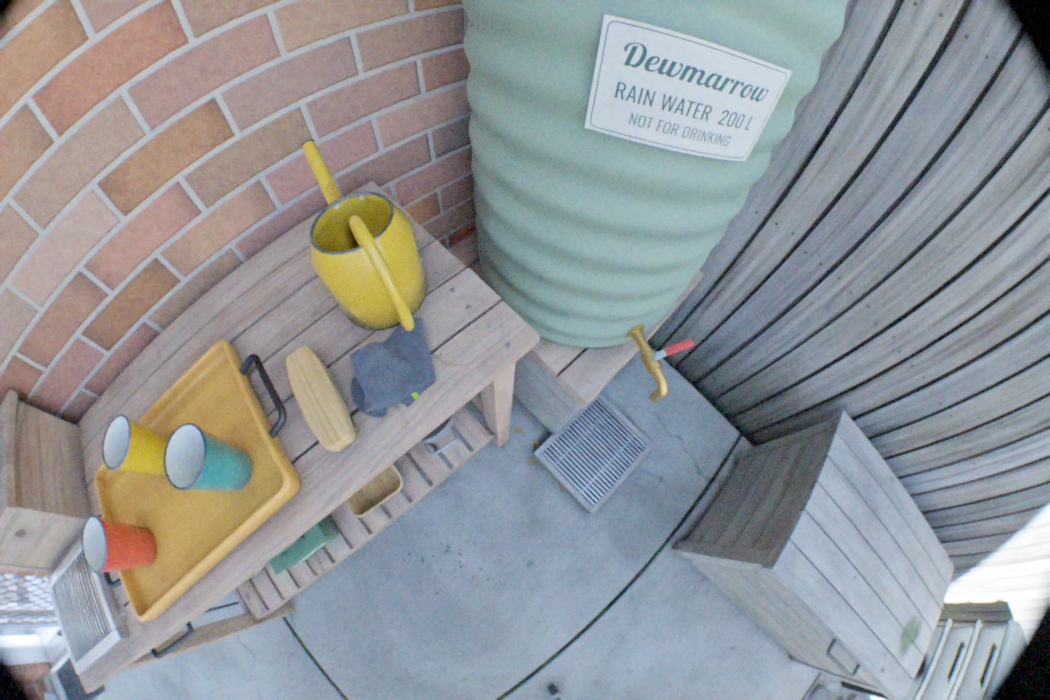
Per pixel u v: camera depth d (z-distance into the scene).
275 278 0.507
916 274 0.415
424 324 0.468
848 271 0.569
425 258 0.525
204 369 0.409
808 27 0.157
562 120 0.323
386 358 0.422
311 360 0.388
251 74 0.329
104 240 0.290
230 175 0.417
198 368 0.399
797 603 0.474
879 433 0.665
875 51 0.261
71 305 0.279
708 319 1.066
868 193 0.437
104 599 0.199
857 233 0.505
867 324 0.582
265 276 0.511
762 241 0.741
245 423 0.381
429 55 0.512
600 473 1.132
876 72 0.282
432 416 0.407
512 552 1.006
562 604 0.919
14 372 0.200
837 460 0.604
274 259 0.527
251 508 0.329
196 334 0.452
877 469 0.578
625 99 0.263
